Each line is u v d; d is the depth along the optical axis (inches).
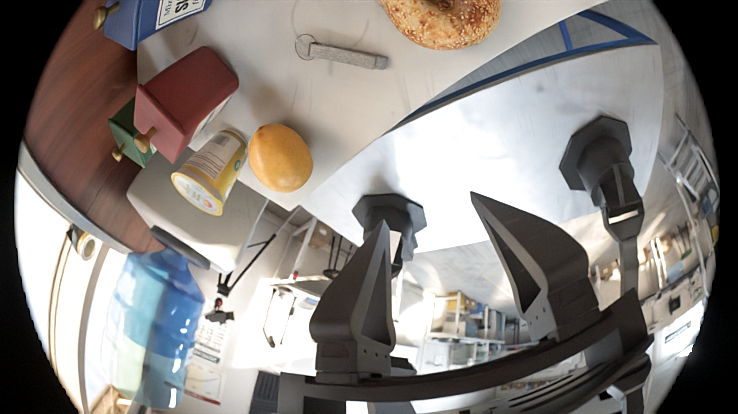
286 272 86.50
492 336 148.91
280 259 86.76
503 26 4.36
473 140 14.13
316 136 10.19
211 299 62.44
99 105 4.98
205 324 57.18
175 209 13.58
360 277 3.68
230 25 5.54
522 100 10.45
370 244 4.53
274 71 7.47
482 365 2.05
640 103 5.12
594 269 75.27
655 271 38.82
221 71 6.89
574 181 13.27
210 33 5.72
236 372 56.61
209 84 6.45
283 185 9.43
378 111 8.45
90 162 6.22
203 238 14.70
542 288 2.16
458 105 12.30
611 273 64.55
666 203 24.45
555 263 2.03
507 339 199.33
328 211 26.26
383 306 4.23
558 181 14.35
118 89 6.22
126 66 5.69
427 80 6.87
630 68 4.07
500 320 163.17
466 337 114.74
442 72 6.46
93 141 5.83
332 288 3.67
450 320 148.63
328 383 2.67
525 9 3.51
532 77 8.98
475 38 4.25
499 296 128.00
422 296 136.42
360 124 9.16
